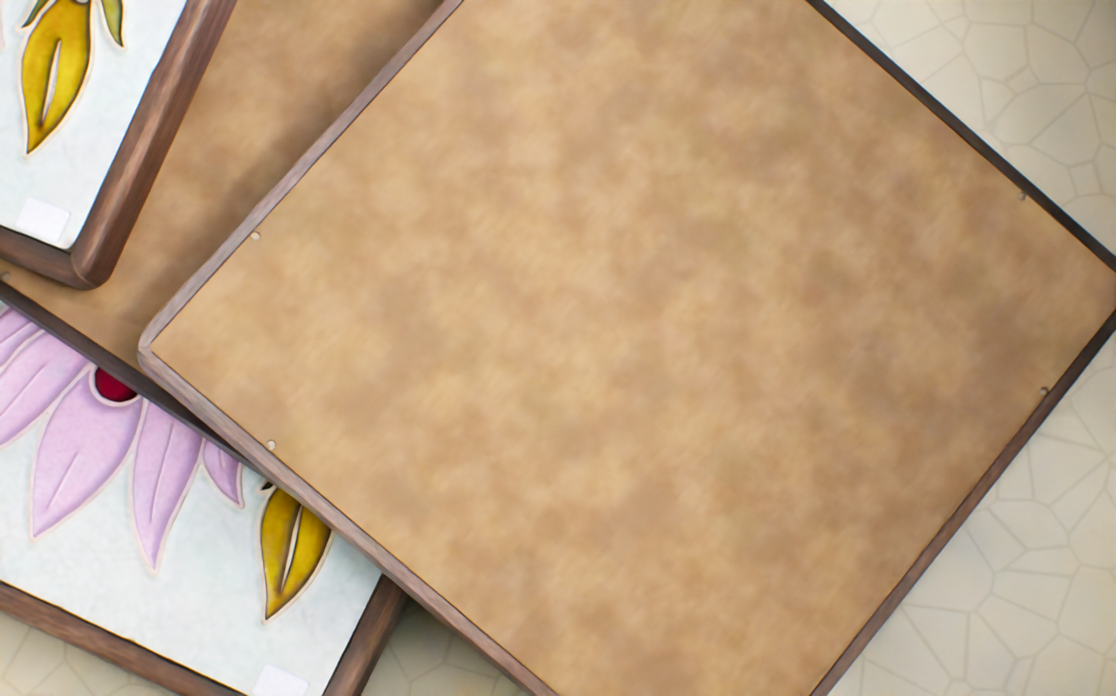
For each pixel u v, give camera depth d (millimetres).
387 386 491
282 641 515
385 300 493
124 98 512
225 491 525
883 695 533
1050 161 566
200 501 524
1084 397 550
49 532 523
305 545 521
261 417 485
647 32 512
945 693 532
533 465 495
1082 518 542
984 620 536
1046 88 571
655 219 507
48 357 534
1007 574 539
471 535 490
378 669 538
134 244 525
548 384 497
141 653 515
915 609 538
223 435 488
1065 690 532
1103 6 576
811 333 510
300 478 485
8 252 509
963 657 534
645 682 493
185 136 532
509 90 504
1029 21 575
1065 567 539
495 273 498
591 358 500
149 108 510
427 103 500
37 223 509
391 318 493
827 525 505
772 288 510
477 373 495
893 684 533
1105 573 538
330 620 516
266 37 539
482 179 501
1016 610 537
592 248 503
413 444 490
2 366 534
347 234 493
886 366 513
